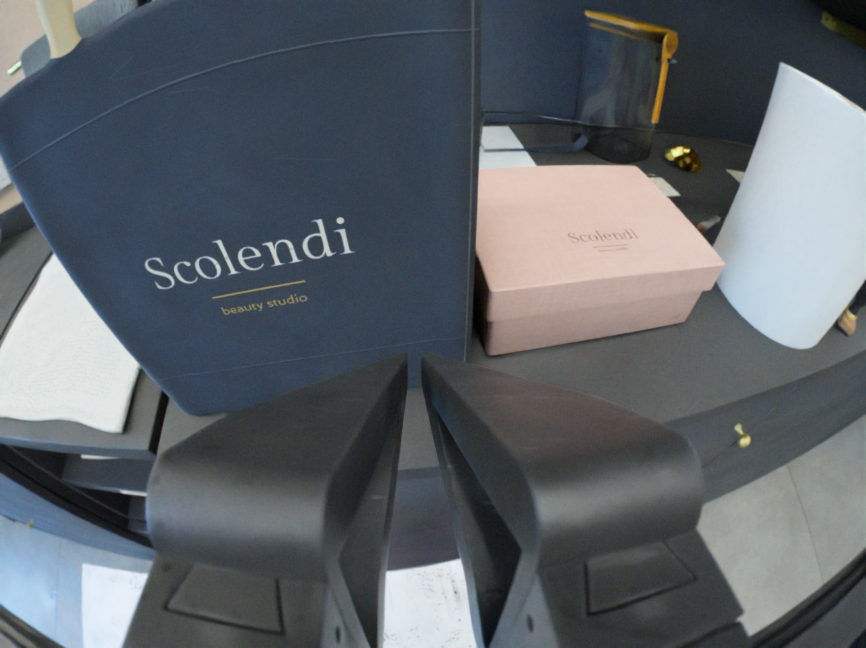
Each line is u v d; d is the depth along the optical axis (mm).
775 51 383
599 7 379
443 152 131
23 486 284
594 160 441
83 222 115
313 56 98
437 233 158
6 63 245
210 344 184
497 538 64
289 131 115
